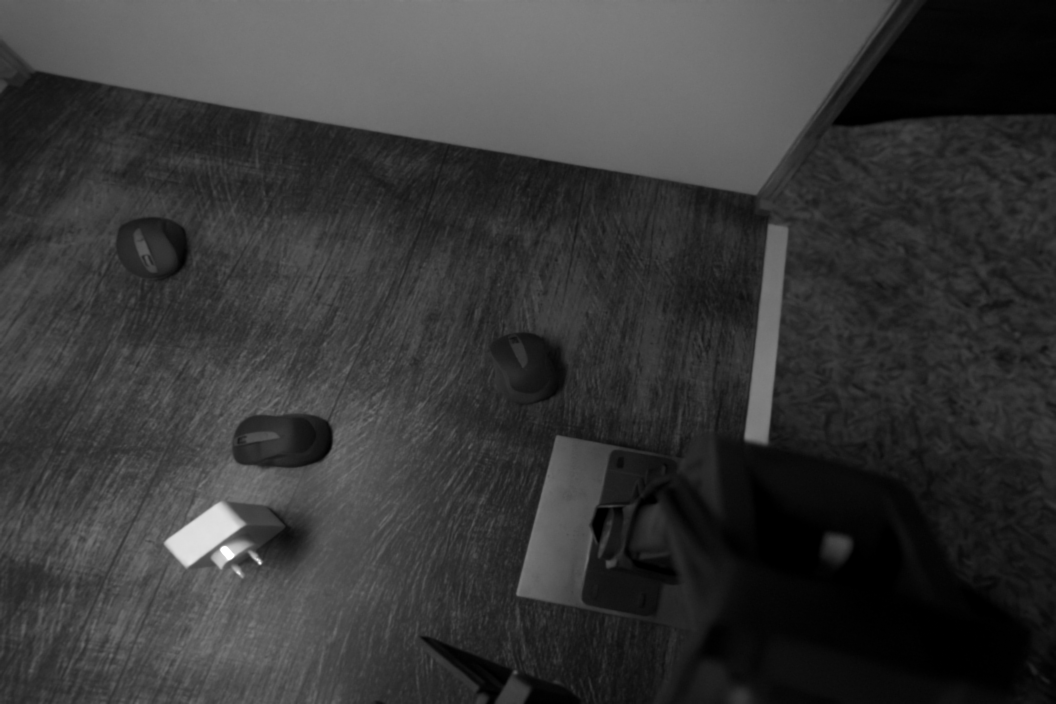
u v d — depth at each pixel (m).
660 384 0.687
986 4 1.402
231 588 0.586
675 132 0.716
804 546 0.225
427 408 0.667
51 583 0.584
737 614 0.166
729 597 0.165
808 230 1.653
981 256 1.633
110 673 0.554
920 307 1.562
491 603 0.587
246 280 0.727
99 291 0.715
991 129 1.681
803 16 0.542
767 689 0.178
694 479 0.253
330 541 0.606
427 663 0.563
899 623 0.166
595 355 0.700
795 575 0.165
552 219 0.777
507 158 0.817
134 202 0.769
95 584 0.584
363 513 0.619
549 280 0.740
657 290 0.738
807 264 1.606
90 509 0.613
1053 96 1.617
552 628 0.579
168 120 0.827
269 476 0.631
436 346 0.699
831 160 1.759
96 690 0.549
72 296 0.712
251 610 0.578
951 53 1.532
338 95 0.770
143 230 0.706
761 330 0.723
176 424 0.652
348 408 0.665
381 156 0.812
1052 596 1.278
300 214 0.769
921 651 0.166
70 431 0.645
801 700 0.177
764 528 0.226
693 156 0.752
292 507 0.619
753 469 0.233
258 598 0.583
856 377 1.474
